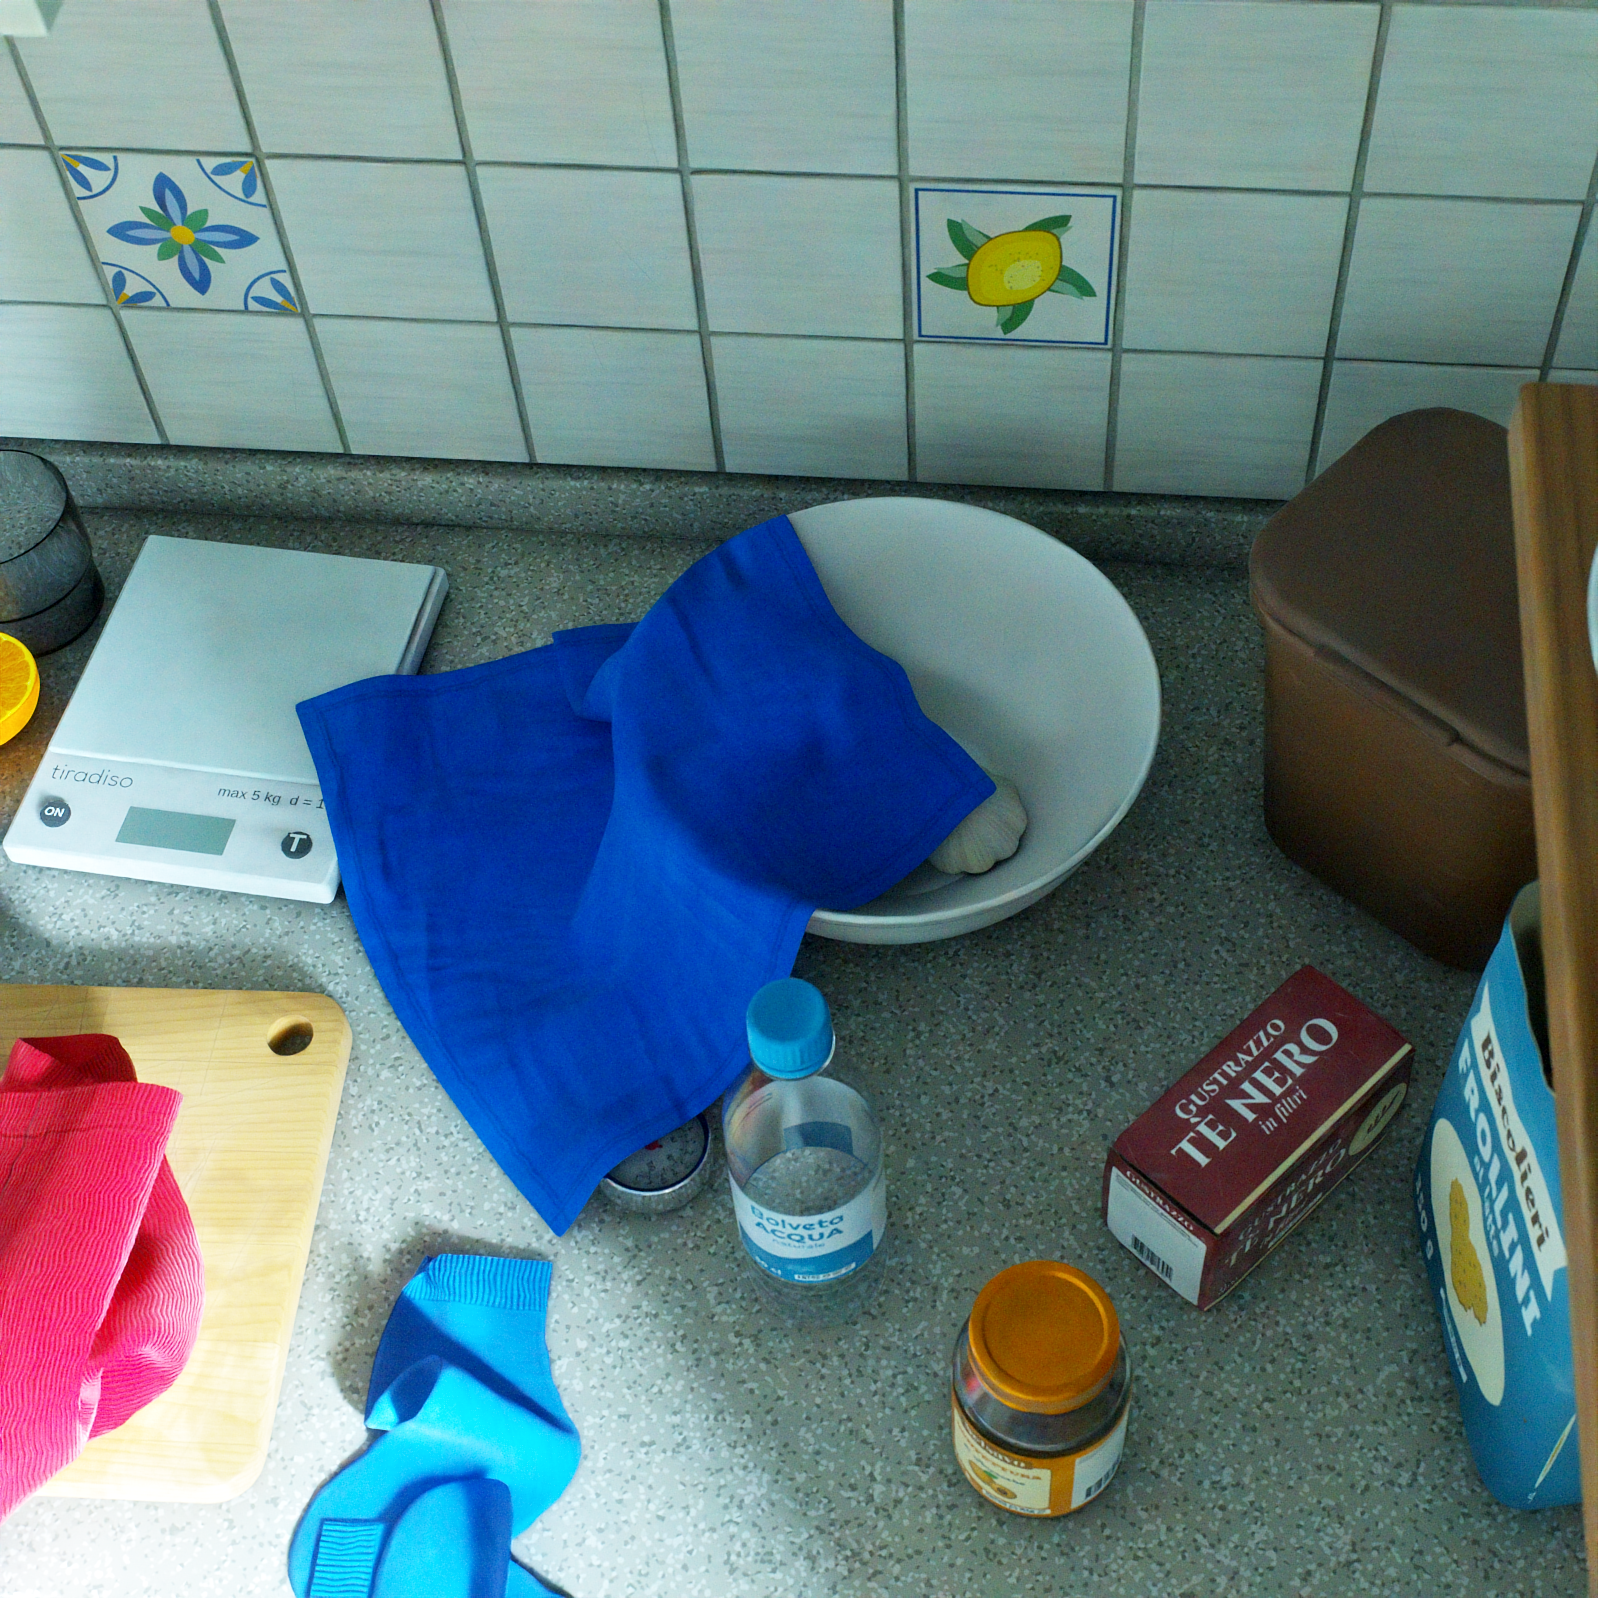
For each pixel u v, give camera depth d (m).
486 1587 0.946
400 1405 0.986
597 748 1.208
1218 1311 1.013
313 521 1.313
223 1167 1.058
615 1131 1.046
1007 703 1.176
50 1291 0.968
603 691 1.146
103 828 1.171
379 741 1.193
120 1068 1.067
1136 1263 1.028
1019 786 1.159
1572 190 1.048
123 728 1.202
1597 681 0.622
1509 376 1.139
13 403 1.276
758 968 1.039
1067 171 1.071
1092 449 1.211
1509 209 1.060
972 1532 0.963
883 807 1.111
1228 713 1.203
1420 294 1.105
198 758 1.188
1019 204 1.089
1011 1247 1.036
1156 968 1.116
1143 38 1.011
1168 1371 0.999
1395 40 0.997
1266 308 1.123
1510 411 1.157
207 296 1.196
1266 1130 0.982
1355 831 1.081
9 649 1.228
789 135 1.073
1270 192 1.070
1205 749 1.190
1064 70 1.028
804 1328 1.018
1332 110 1.028
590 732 1.214
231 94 1.090
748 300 1.156
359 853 1.162
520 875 1.164
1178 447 1.203
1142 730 1.089
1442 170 1.047
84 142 1.123
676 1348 1.016
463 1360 1.014
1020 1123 1.071
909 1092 1.083
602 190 1.111
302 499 1.300
